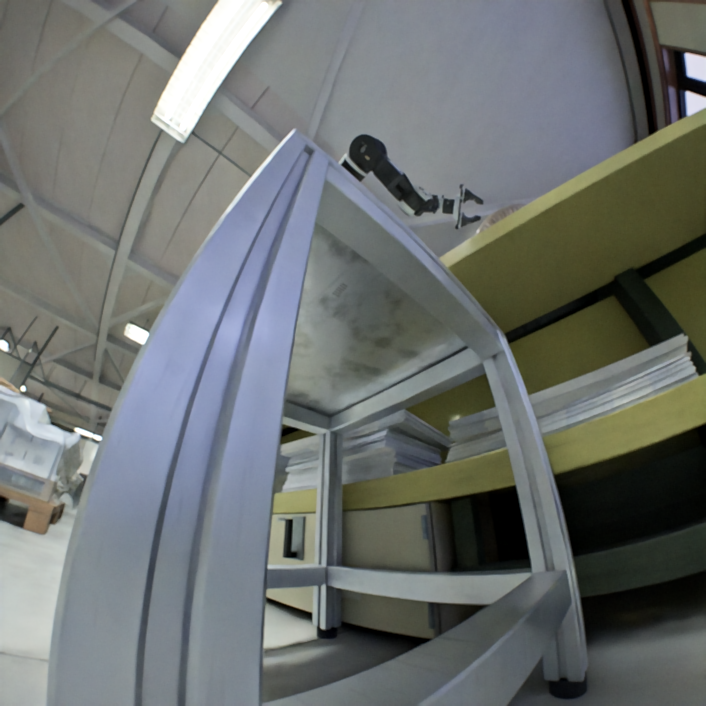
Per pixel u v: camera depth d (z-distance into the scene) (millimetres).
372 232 224
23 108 1248
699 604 169
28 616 181
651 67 930
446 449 776
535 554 230
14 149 1513
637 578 215
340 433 620
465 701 62
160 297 3548
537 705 137
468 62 1439
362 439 643
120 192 2243
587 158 1857
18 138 1446
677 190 361
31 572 325
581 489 528
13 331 3915
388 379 497
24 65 953
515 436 305
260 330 79
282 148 152
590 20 931
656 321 466
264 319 82
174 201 2435
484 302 695
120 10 851
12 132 1372
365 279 313
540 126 1739
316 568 433
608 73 1205
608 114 1475
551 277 611
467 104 1715
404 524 439
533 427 293
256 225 99
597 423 309
